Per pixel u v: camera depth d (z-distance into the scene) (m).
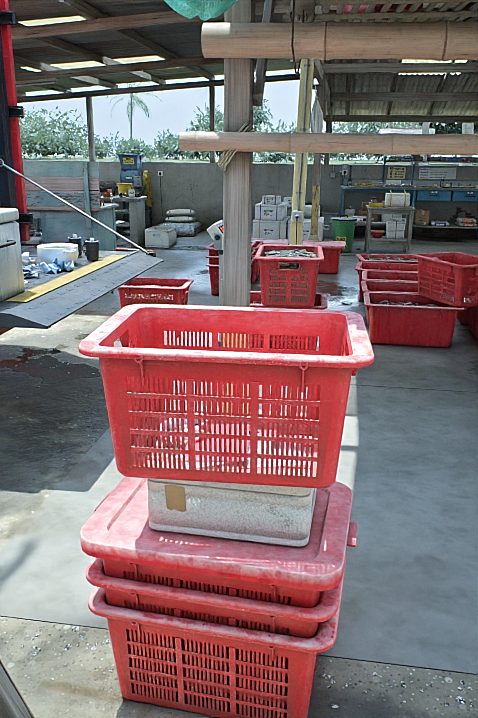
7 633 1.945
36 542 2.397
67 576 2.208
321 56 1.950
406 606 2.078
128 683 1.680
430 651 1.891
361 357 1.287
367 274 6.165
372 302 5.225
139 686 1.675
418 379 4.172
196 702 1.649
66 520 2.542
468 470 2.977
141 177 11.156
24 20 6.411
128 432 1.416
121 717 1.660
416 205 11.214
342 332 1.647
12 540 2.408
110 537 1.528
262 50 1.961
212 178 11.618
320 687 1.760
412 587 2.170
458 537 2.455
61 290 3.129
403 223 9.247
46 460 3.032
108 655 1.864
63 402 3.731
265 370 1.327
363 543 2.412
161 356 1.312
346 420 3.520
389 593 2.139
